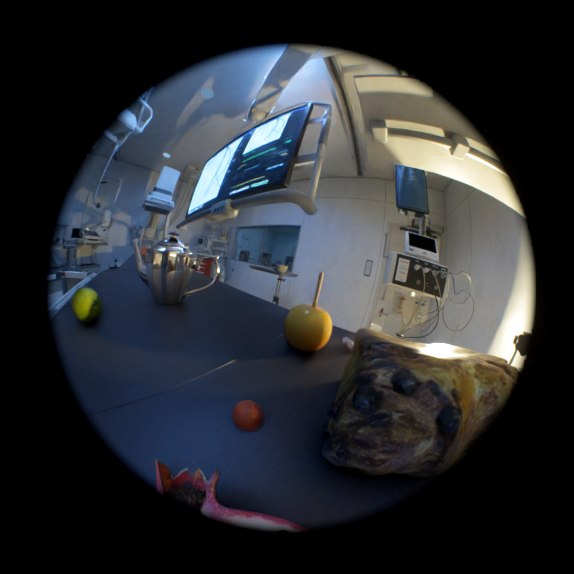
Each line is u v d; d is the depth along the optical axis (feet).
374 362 0.198
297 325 0.626
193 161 5.378
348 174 5.846
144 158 3.326
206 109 1.894
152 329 0.461
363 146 3.517
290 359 0.606
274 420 0.278
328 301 7.092
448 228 3.475
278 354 0.628
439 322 3.638
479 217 1.411
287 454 0.177
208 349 0.513
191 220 2.480
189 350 0.457
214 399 0.291
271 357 0.592
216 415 0.241
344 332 1.080
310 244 7.501
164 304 0.749
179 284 0.791
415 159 0.615
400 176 1.452
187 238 10.218
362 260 6.144
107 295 0.457
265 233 9.313
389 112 0.311
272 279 8.880
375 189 5.407
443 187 3.093
